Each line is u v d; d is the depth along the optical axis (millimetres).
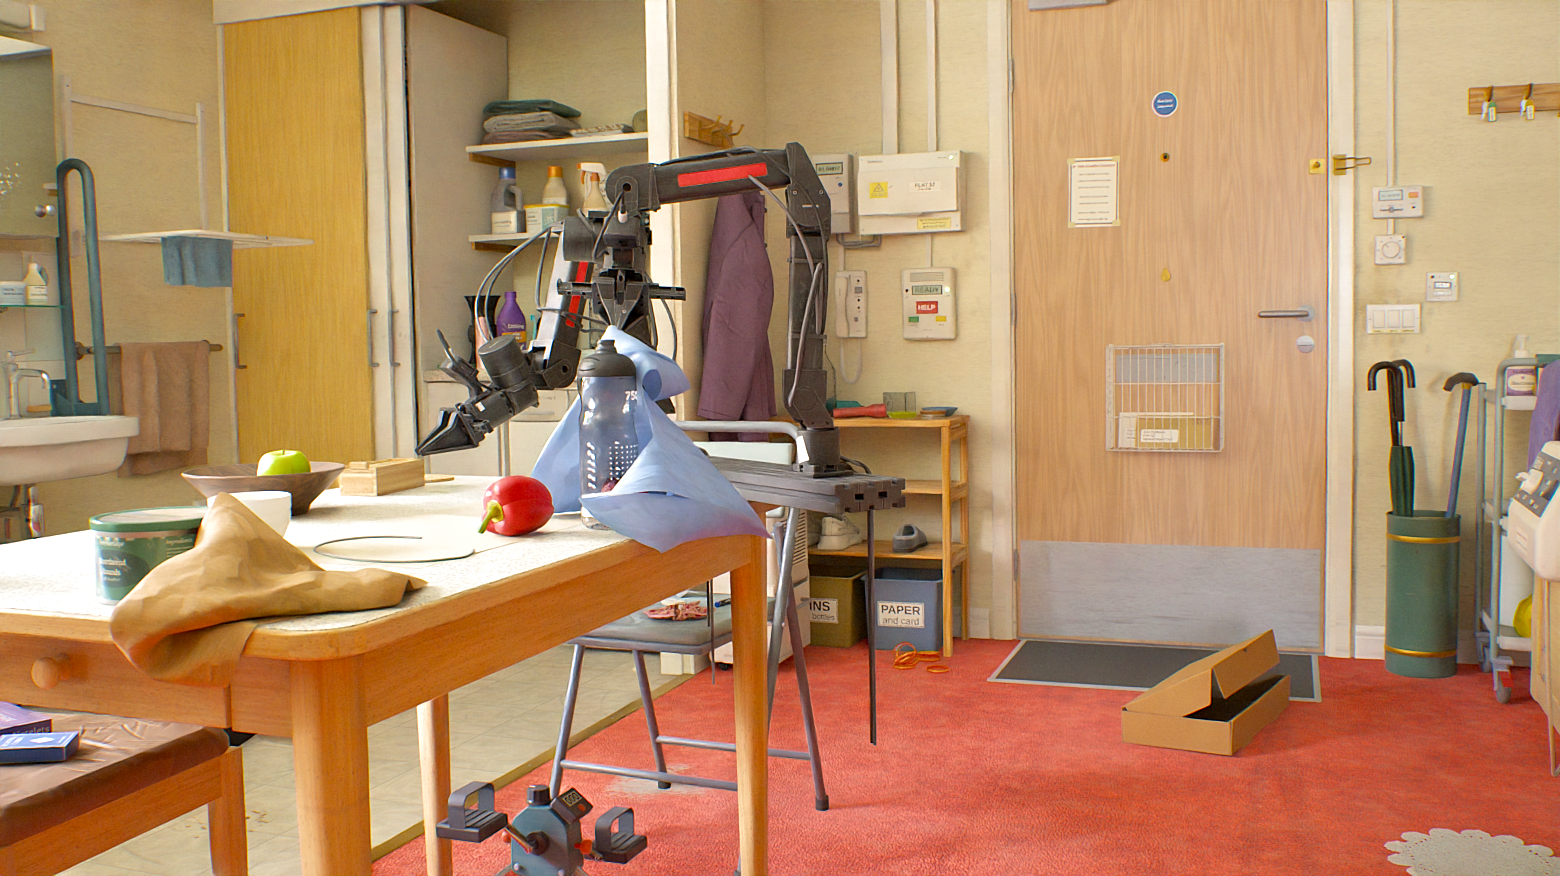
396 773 3146
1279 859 2528
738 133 4195
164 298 4294
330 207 4384
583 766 2655
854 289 4510
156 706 1289
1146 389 4117
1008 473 4393
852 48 4488
